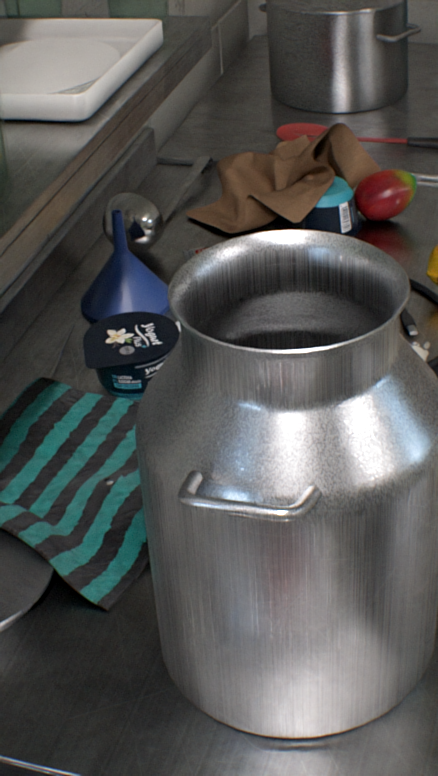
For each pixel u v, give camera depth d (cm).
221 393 78.5
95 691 94.7
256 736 89.4
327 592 80.1
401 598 83.6
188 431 79.9
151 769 87.3
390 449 78.0
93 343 129.4
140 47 107.4
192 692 90.9
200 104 202.7
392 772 85.0
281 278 89.1
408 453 78.6
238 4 225.9
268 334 96.0
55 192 88.5
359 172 162.0
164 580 87.4
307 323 94.8
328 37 188.0
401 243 156.7
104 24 114.7
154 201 173.0
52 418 126.1
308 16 187.4
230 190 167.2
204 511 78.8
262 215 161.6
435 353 133.7
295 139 168.1
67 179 90.4
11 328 140.1
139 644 99.0
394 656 86.4
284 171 164.3
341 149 161.8
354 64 190.1
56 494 116.3
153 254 159.0
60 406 128.0
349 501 76.7
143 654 98.0
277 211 156.1
